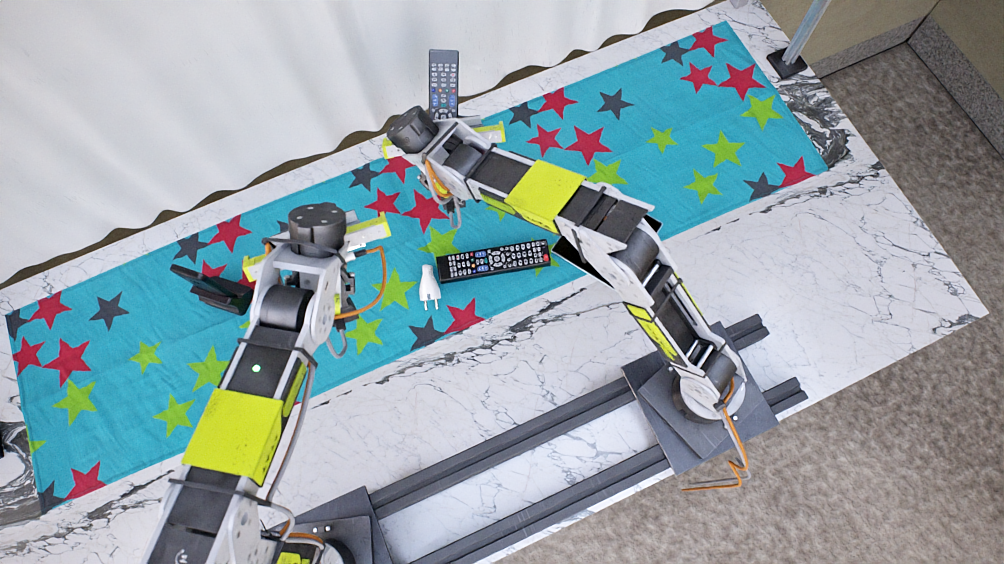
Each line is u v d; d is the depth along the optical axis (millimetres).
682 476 1788
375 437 1058
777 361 1086
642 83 1283
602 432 1052
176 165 1109
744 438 999
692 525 1743
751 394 1007
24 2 746
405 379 1090
